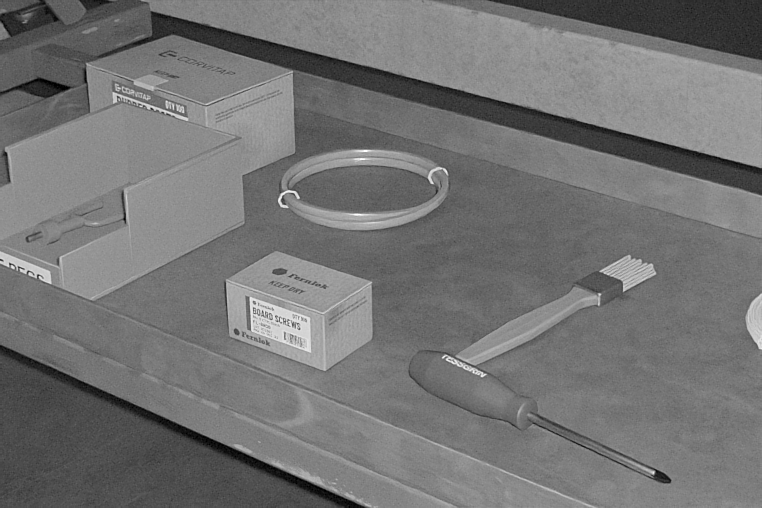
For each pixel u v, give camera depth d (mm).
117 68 1424
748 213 1283
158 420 1373
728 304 1189
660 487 984
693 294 1203
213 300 1203
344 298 1107
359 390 1088
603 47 1584
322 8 1789
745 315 1174
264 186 1384
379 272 1240
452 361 1063
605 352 1129
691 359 1119
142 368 1114
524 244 1280
